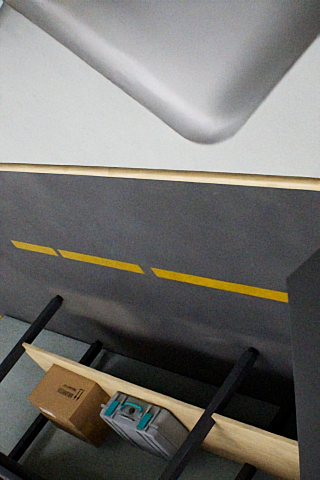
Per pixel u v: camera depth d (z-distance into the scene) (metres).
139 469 3.091
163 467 3.034
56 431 3.522
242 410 3.043
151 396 2.773
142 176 0.240
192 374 3.294
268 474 2.747
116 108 0.217
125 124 0.221
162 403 2.761
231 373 2.627
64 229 2.853
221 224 2.124
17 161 0.289
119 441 3.269
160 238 2.424
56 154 0.264
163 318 2.964
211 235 2.208
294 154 0.185
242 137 0.193
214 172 0.216
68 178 2.482
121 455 3.201
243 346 2.712
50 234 2.983
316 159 0.181
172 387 3.346
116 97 0.213
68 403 3.087
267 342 2.562
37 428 3.511
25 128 0.262
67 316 3.733
